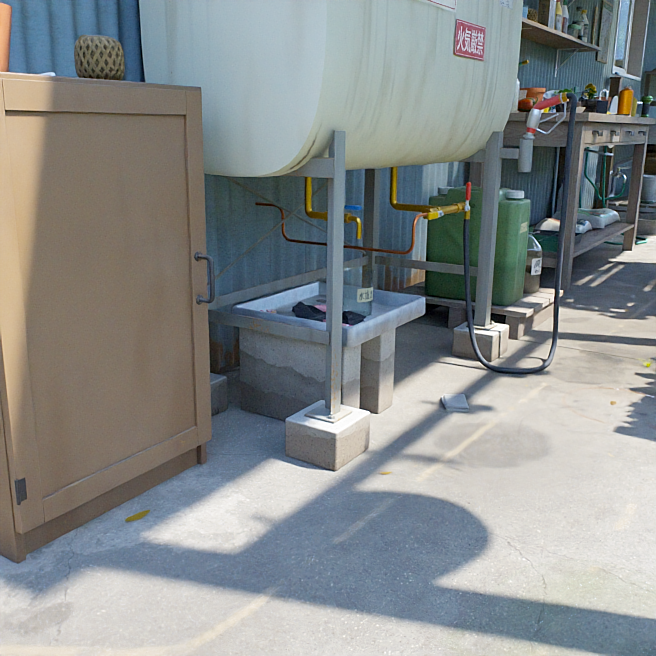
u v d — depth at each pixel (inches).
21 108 43.87
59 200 47.39
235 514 56.21
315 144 59.05
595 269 156.80
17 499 47.65
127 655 41.13
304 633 43.12
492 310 104.70
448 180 134.53
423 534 53.78
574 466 64.95
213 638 42.60
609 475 63.34
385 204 114.95
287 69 56.97
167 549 51.47
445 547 52.15
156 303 56.07
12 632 42.89
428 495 59.49
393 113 66.61
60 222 47.71
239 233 86.33
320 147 60.06
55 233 47.52
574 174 128.57
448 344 101.08
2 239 44.11
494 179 90.26
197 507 57.17
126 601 45.80
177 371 59.19
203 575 48.55
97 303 51.28
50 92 45.34
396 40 63.33
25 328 46.39
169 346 57.98
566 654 41.67
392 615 44.81
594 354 97.43
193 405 61.46
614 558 51.07
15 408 46.66
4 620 43.91
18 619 44.02
